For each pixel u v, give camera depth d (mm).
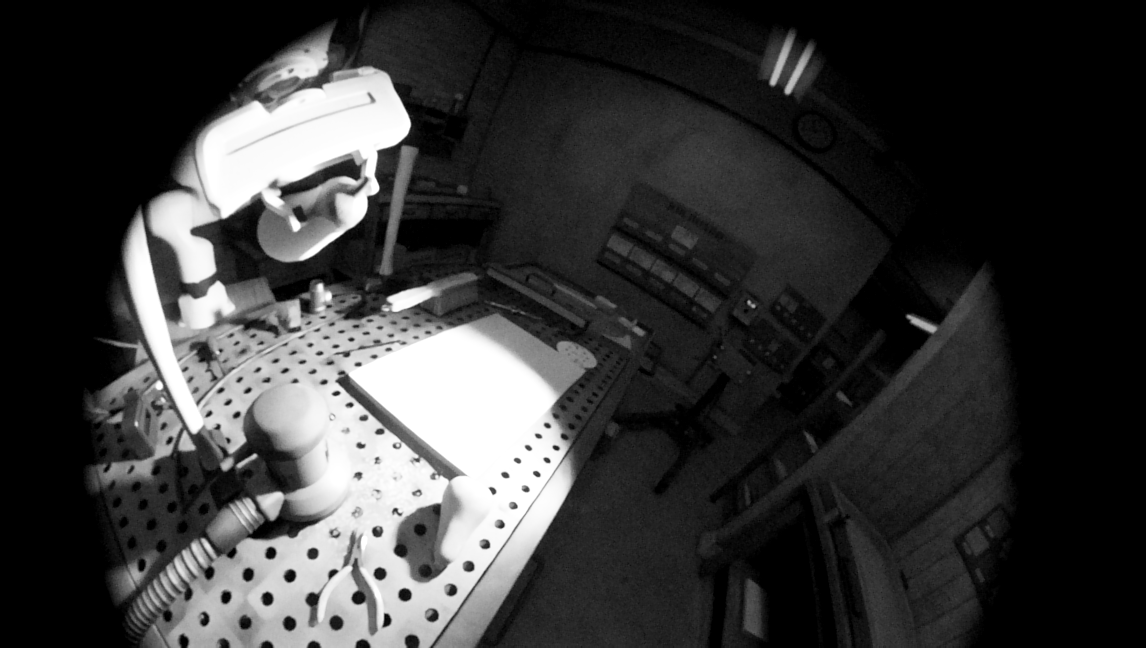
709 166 1826
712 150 1733
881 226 1353
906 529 1017
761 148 1546
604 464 1921
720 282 2308
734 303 2377
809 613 1371
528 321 893
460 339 661
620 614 1287
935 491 856
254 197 143
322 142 147
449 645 298
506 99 1998
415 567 344
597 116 1890
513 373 653
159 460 229
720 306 2453
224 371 366
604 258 2619
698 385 2957
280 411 236
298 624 236
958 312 543
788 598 1452
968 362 568
